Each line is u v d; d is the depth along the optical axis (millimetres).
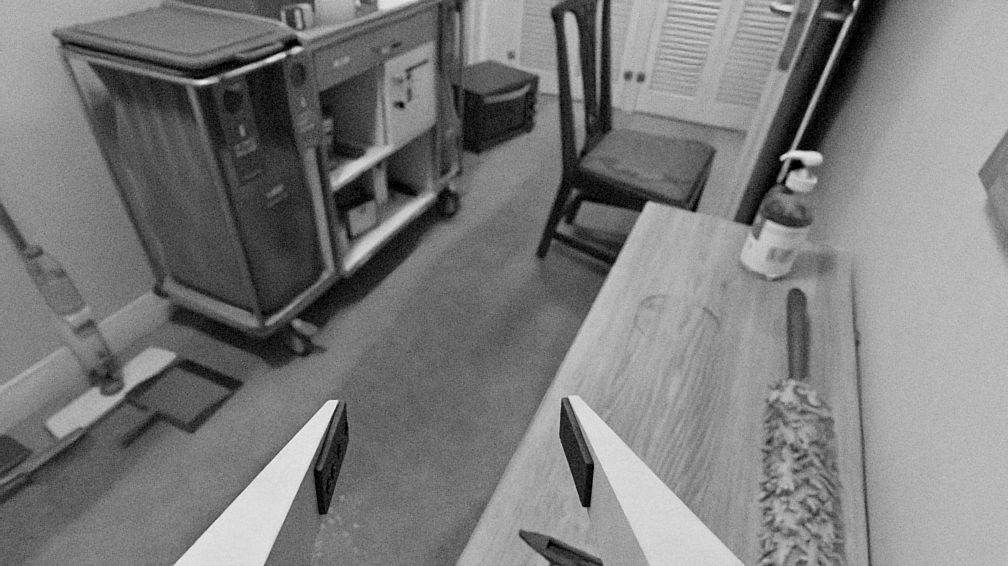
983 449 433
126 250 1705
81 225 1556
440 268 2187
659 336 733
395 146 1848
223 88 1144
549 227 2133
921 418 542
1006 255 493
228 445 1519
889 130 1000
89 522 1337
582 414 150
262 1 1420
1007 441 409
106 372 1594
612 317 760
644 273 842
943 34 883
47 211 1464
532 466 572
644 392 656
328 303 1998
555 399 643
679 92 3394
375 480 1452
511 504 538
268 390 1675
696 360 701
